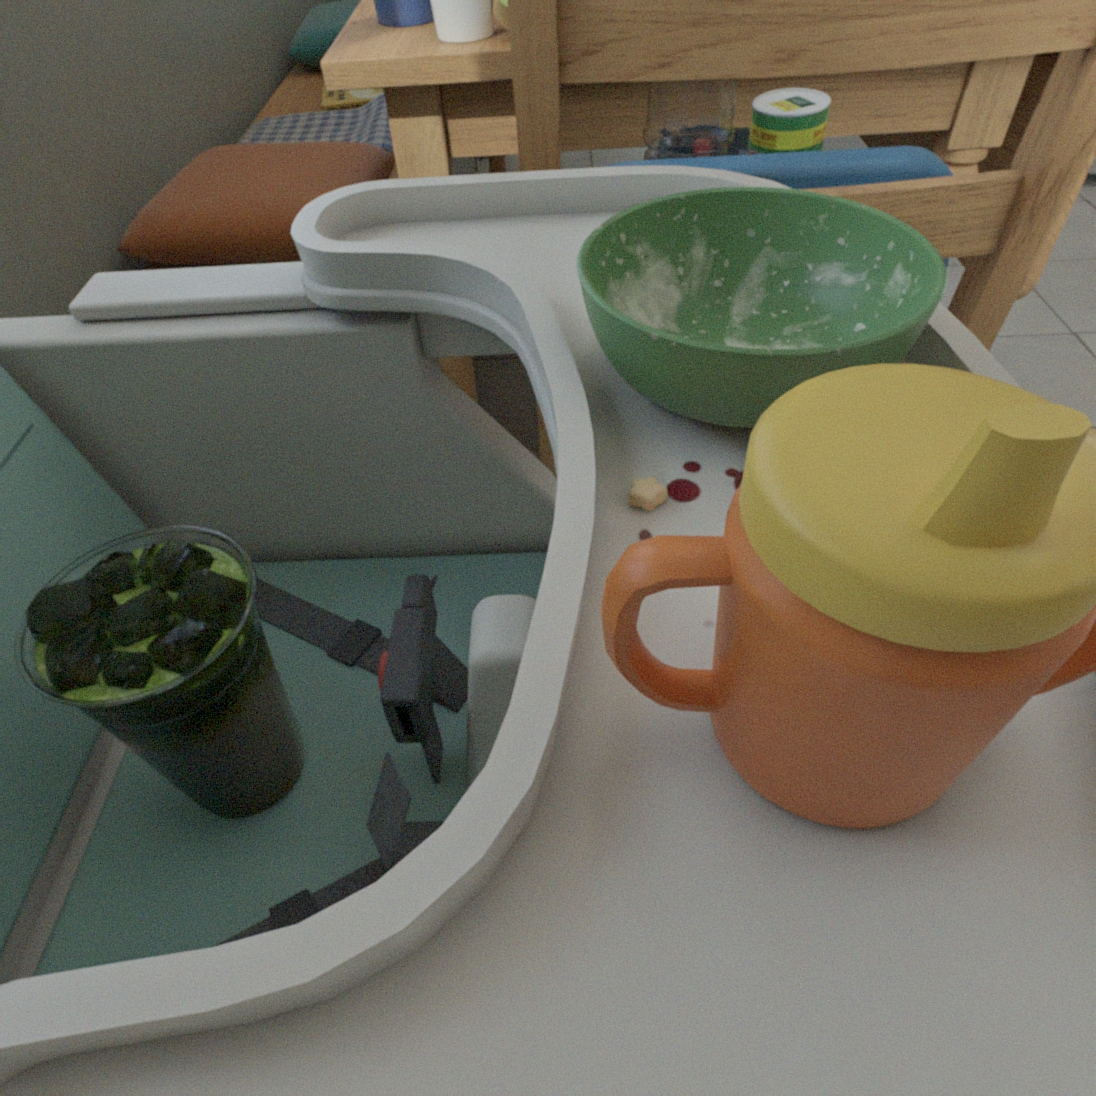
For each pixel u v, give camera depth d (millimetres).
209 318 427
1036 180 528
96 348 422
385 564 531
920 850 185
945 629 127
